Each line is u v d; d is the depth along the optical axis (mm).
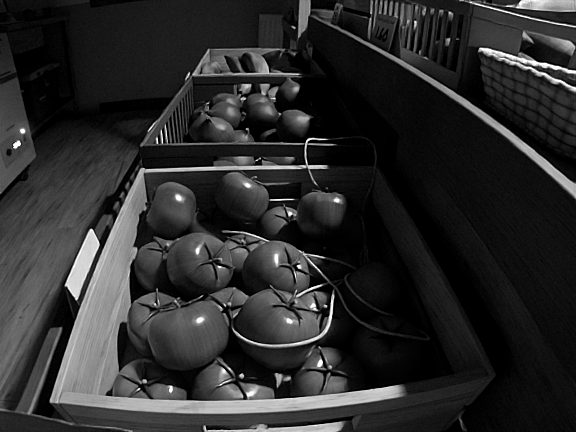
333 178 442
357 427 219
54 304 1085
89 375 229
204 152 436
